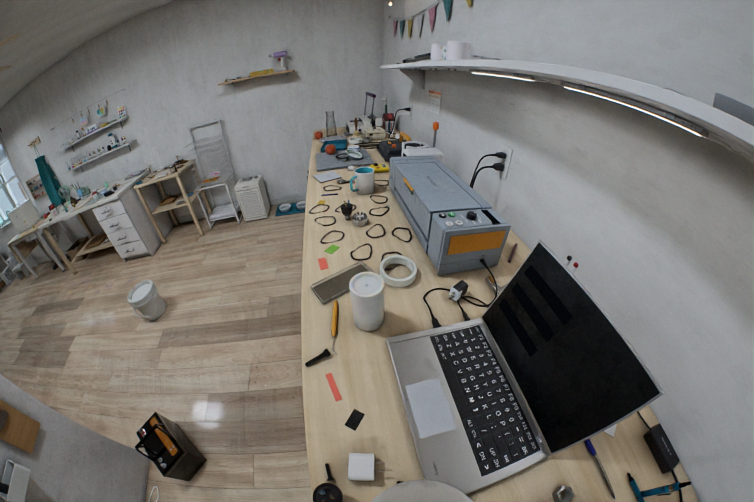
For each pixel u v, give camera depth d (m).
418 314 0.574
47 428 0.365
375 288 0.486
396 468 0.336
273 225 2.532
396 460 0.346
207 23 1.426
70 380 1.042
